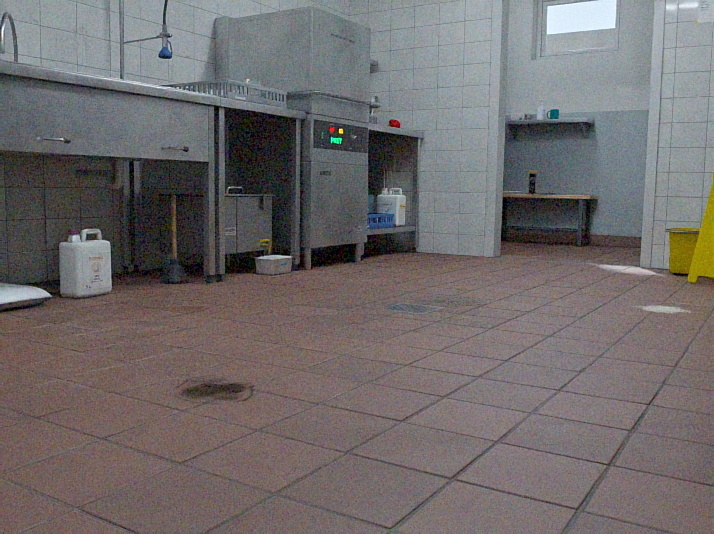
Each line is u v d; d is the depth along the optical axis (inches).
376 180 214.73
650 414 58.10
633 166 237.65
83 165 138.28
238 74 163.34
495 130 192.47
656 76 169.18
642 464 47.26
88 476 43.98
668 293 129.94
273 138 159.50
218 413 57.00
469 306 112.06
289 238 159.64
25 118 98.81
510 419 56.55
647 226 173.56
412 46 204.08
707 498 41.88
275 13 156.03
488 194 195.28
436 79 201.00
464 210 200.10
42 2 127.74
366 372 70.58
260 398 61.29
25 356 74.57
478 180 196.99
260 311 104.47
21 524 37.39
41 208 131.11
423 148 205.24
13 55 123.85
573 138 247.63
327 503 40.86
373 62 206.30
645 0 230.54
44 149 101.78
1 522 37.54
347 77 164.18
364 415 57.04
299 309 106.79
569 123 247.89
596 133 243.21
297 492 42.31
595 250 226.13
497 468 46.36
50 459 46.60
